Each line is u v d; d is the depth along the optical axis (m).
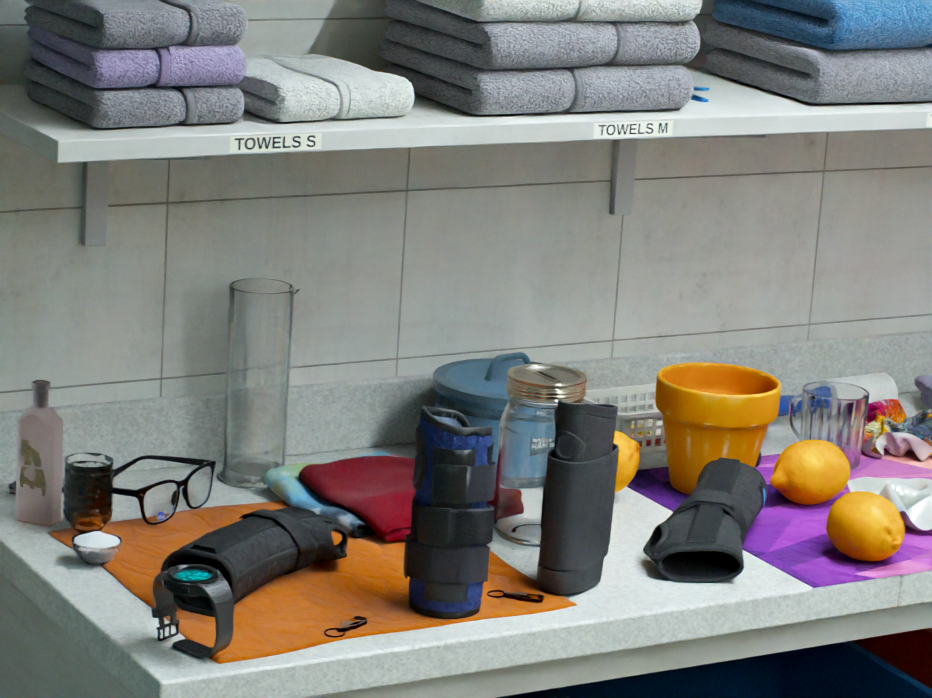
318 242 3.111
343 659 2.553
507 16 2.823
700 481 2.968
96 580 2.700
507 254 3.247
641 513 3.033
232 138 2.660
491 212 3.220
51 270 2.948
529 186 3.237
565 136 2.860
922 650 3.345
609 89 2.896
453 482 2.615
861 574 2.880
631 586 2.797
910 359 3.595
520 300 3.274
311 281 3.119
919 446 3.288
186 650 2.526
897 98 3.114
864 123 3.061
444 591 2.649
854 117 3.051
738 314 3.450
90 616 2.602
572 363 3.320
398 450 3.198
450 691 2.676
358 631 2.613
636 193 3.320
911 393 3.609
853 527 2.886
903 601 2.902
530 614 2.697
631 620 2.718
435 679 2.663
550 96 2.862
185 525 2.878
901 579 2.894
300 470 3.005
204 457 3.088
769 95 3.119
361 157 3.110
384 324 3.185
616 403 3.366
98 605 2.633
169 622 2.603
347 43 3.061
